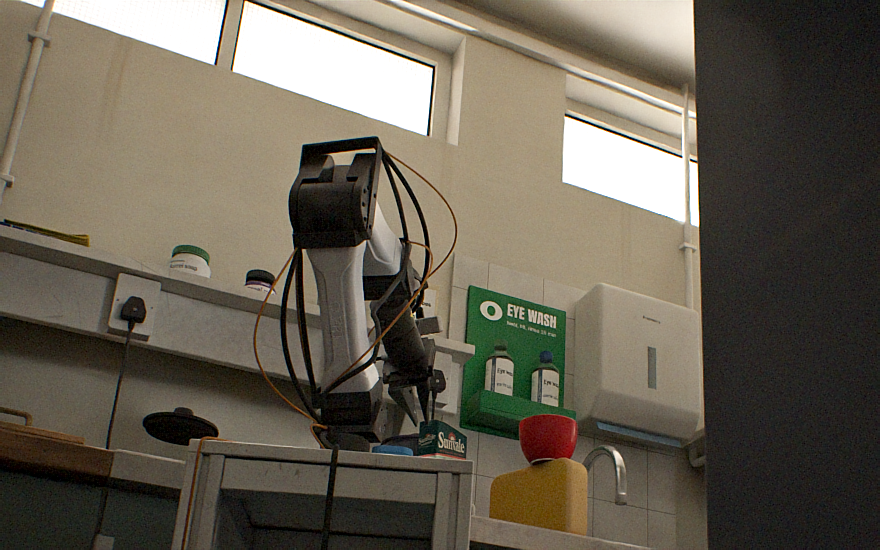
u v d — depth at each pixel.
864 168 0.161
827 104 0.173
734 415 0.179
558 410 2.389
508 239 2.615
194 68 2.379
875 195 0.158
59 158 2.169
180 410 1.641
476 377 2.414
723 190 0.197
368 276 1.507
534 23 2.863
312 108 2.485
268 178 2.371
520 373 2.471
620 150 3.037
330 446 1.221
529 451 1.777
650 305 2.562
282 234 2.340
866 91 0.165
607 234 2.765
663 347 2.536
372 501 1.156
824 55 0.177
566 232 2.706
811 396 0.162
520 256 2.615
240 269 2.268
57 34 2.258
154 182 2.245
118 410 2.055
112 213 2.181
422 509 1.175
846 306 0.158
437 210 2.549
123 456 1.415
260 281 2.163
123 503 1.424
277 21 2.653
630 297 2.542
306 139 2.449
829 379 0.159
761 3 0.198
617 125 3.033
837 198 0.166
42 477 1.407
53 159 2.163
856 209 0.161
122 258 1.925
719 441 0.181
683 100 3.028
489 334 2.468
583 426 2.482
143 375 2.099
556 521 1.718
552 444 1.761
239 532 1.301
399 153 2.554
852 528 0.148
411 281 1.537
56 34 2.257
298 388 1.273
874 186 0.158
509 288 2.554
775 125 0.185
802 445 0.161
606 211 2.790
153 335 1.960
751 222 0.186
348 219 1.257
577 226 2.729
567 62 2.871
